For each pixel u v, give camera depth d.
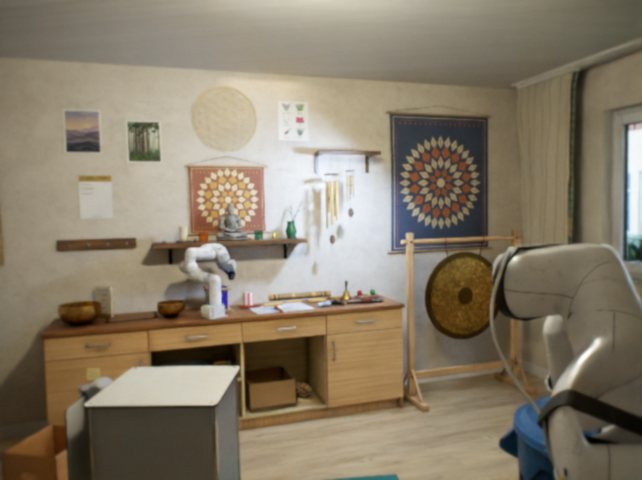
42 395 3.601
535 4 2.700
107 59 3.511
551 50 3.509
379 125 4.277
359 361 3.801
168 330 3.372
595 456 0.445
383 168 4.307
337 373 3.752
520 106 4.398
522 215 4.744
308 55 3.518
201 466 1.756
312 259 4.157
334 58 3.600
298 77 4.046
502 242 4.706
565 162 3.967
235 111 3.910
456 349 4.614
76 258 3.624
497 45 3.379
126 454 1.761
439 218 4.481
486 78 4.246
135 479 1.765
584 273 0.595
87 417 1.931
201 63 3.655
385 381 3.875
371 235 4.305
